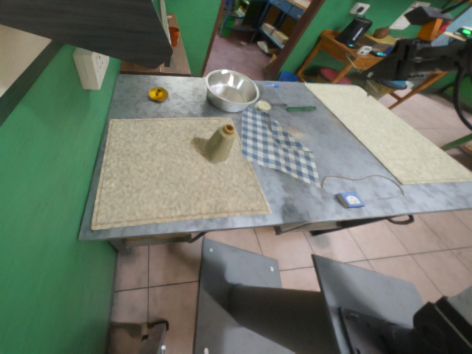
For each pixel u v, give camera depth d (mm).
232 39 3275
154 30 128
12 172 187
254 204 455
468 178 597
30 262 221
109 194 430
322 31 1800
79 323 399
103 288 630
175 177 479
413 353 301
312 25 1753
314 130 679
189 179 480
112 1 113
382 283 411
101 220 391
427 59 365
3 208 177
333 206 479
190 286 906
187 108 682
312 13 1670
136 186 451
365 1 1628
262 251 1046
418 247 1161
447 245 1191
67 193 320
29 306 221
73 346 367
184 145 556
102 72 404
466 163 1750
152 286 889
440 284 1035
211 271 947
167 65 153
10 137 183
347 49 1572
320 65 2130
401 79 419
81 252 400
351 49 1583
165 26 185
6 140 178
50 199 263
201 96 743
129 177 465
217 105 688
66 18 117
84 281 425
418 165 611
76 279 374
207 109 691
